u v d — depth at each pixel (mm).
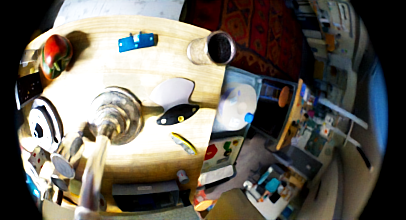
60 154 79
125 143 233
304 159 3755
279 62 1777
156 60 210
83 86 152
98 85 170
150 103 239
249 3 1052
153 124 260
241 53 1332
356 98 1305
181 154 332
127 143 236
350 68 1460
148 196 303
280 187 3153
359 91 1028
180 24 198
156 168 311
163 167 321
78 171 186
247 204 271
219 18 1020
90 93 165
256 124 2080
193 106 269
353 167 579
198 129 325
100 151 105
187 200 409
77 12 111
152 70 215
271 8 1223
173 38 206
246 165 2609
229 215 258
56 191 122
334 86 2422
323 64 2546
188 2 811
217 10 964
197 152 358
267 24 1323
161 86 226
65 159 85
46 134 90
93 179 69
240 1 998
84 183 58
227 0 940
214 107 321
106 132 141
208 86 288
